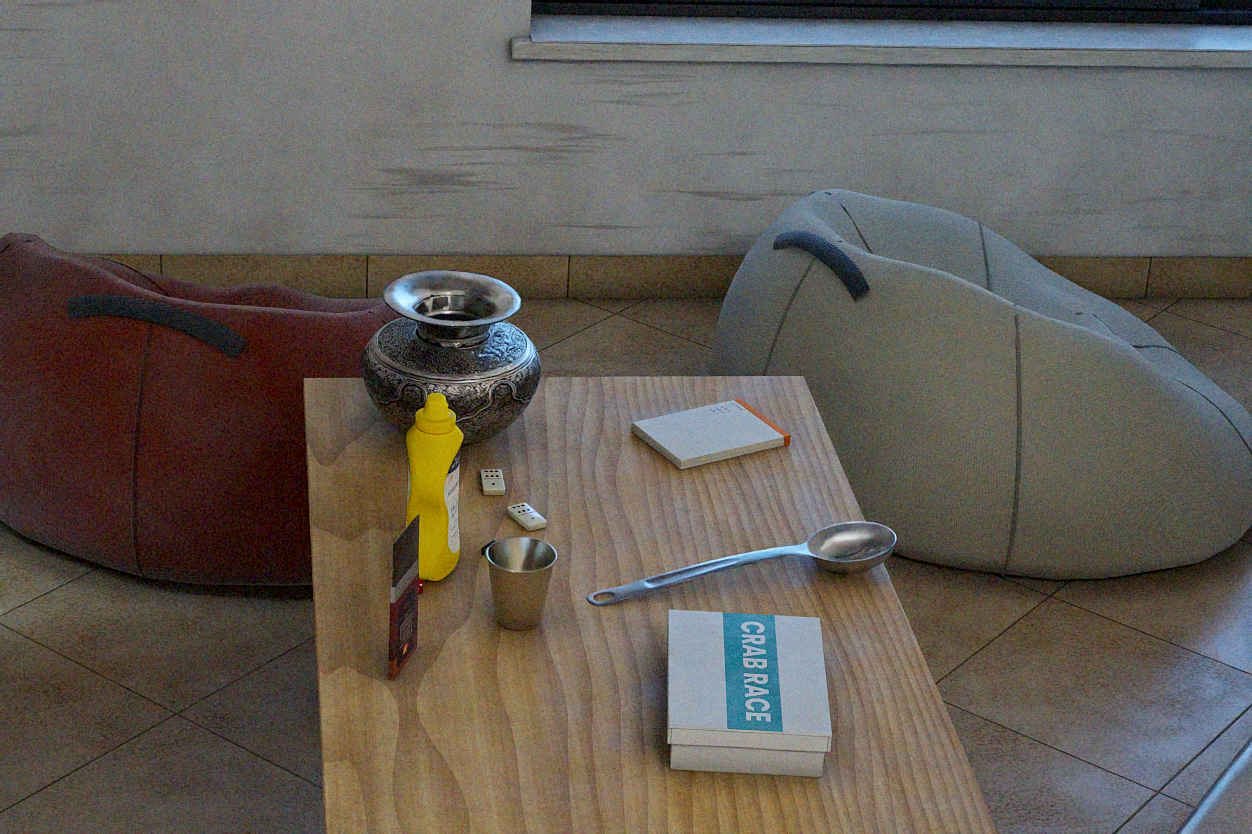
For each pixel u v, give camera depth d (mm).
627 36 4274
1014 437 3579
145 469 3441
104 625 3457
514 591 2661
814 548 2844
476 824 2389
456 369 2957
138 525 3471
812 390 3697
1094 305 4150
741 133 4380
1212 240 4577
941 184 4466
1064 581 3704
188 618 3484
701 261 4465
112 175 4274
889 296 3618
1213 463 3672
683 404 3172
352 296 4413
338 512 2888
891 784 2483
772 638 2606
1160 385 3647
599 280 4456
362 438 3046
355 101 4271
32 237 3634
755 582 2804
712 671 2546
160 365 3422
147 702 3302
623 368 4234
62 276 3473
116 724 3255
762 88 4349
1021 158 4463
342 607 2711
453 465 2728
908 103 4394
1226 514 3696
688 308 4456
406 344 2993
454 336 2978
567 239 4424
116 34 4173
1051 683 3463
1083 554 3631
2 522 3682
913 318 3597
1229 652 3558
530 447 3050
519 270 4430
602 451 3052
